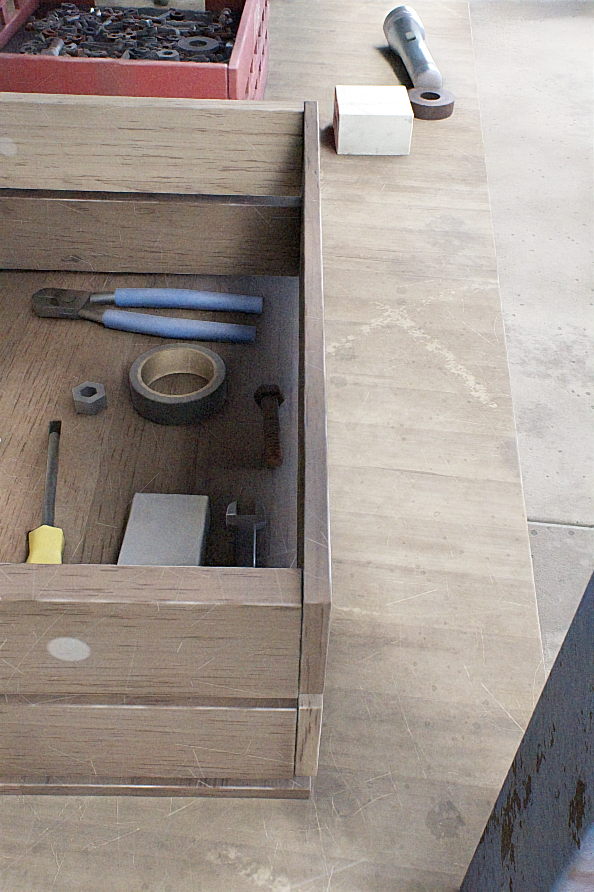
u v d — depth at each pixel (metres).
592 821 0.182
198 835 0.346
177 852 0.341
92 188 0.579
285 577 0.272
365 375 0.568
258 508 0.457
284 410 0.525
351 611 0.428
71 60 0.623
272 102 0.549
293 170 0.569
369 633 0.418
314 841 0.345
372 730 0.381
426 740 0.378
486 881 0.284
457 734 0.381
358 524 0.471
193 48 0.809
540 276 1.000
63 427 0.509
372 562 0.451
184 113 0.543
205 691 0.300
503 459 0.511
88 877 0.334
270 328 0.588
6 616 0.269
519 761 0.252
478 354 0.588
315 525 0.285
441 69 0.986
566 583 0.669
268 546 0.445
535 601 0.436
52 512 0.441
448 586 0.441
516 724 0.385
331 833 0.348
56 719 0.314
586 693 0.193
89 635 0.276
